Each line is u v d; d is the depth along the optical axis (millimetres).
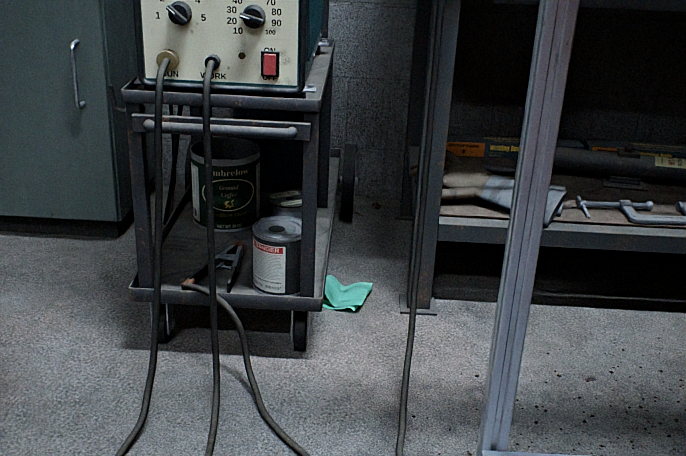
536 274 1906
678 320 1734
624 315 1744
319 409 1394
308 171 1353
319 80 1484
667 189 1866
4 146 1851
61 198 1902
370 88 2185
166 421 1346
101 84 1781
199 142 1780
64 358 1503
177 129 1296
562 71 774
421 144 1564
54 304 1683
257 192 1766
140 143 1343
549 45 764
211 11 1249
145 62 1287
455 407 1416
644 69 2135
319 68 1573
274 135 1294
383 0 2086
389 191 2310
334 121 2228
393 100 2197
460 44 2126
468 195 1701
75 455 1260
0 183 1891
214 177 1694
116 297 1721
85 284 1767
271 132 1292
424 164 1398
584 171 1881
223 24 1257
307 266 1430
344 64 2160
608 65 2134
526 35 2109
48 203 1908
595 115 2193
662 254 2040
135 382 1443
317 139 1329
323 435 1330
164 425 1336
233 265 1551
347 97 2200
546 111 799
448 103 1526
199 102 1297
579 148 2011
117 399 1395
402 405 1374
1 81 1786
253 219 1775
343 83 2182
